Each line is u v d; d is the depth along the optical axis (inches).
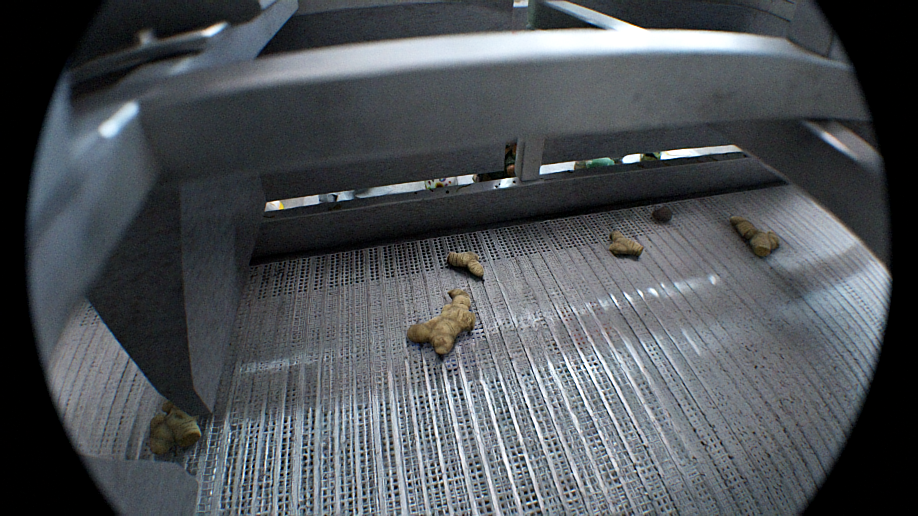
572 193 30.62
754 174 33.83
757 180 34.48
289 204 99.21
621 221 30.45
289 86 5.33
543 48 6.01
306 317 23.72
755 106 7.29
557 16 18.97
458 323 21.88
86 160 3.84
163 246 11.14
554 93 6.29
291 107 5.54
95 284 11.01
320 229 27.73
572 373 20.45
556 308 23.88
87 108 5.08
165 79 5.72
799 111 7.61
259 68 5.68
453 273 26.40
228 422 18.48
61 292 3.25
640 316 23.22
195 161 5.70
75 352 21.28
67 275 3.38
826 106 7.67
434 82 5.77
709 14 24.92
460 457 17.30
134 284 11.30
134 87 5.58
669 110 6.96
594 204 31.93
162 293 11.58
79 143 3.36
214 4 7.57
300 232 27.52
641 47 6.19
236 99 5.27
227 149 5.71
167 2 7.17
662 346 21.51
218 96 5.17
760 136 9.22
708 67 6.50
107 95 5.45
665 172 31.27
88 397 18.94
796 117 7.77
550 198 30.47
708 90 6.83
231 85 5.20
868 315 22.05
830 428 16.71
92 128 3.58
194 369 12.94
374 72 5.50
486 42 6.35
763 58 6.57
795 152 8.29
